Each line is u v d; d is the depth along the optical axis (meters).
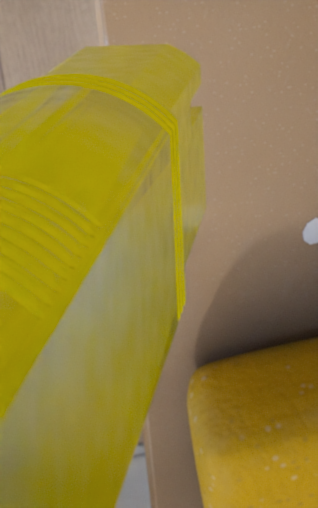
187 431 0.395
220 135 0.337
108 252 0.093
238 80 0.328
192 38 0.320
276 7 0.318
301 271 0.364
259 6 0.317
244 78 0.328
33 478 0.069
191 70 0.168
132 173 0.110
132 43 0.320
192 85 0.165
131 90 0.135
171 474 0.405
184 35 0.320
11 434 0.064
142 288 0.109
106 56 0.166
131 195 0.105
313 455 0.343
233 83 0.328
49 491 0.073
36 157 0.100
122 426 0.098
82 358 0.083
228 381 0.361
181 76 0.161
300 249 0.360
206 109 0.332
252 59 0.325
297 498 0.351
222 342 0.376
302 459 0.344
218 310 0.369
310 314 0.373
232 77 0.327
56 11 1.167
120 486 0.096
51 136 0.108
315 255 0.361
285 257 0.361
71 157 0.104
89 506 0.084
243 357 0.369
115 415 0.095
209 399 0.358
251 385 0.357
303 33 0.322
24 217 0.087
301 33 0.322
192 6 0.315
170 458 0.401
